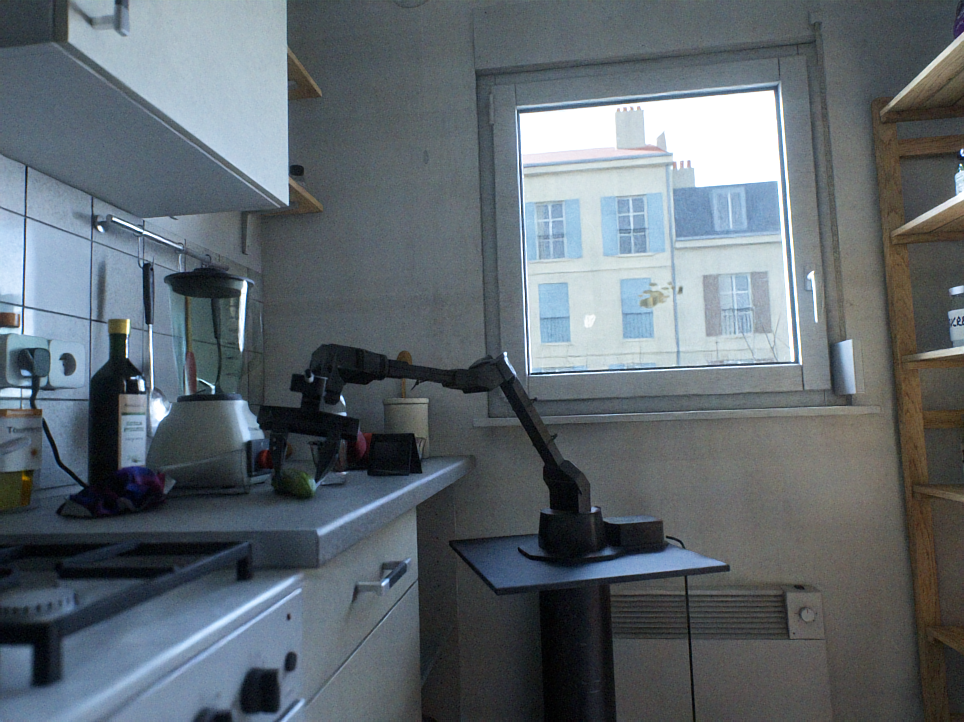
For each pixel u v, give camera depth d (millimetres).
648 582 1702
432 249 1845
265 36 1243
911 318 1621
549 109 1863
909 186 1695
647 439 1730
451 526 1758
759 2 1773
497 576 1116
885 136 1662
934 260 1674
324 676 748
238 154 1115
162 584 477
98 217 1215
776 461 1685
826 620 1641
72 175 1114
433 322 1828
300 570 695
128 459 951
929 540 1577
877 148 1677
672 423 1725
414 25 1904
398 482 1096
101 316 1220
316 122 1919
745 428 1701
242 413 1118
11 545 640
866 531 1645
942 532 1622
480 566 1194
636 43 1808
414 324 1835
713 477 1701
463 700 1738
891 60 1725
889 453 1652
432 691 1731
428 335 1827
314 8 1948
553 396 1774
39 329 1073
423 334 1829
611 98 1822
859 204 1708
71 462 1129
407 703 1108
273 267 1901
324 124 1916
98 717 355
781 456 1684
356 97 1909
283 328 1883
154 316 1379
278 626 584
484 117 1882
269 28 1263
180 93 948
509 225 1826
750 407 1728
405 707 1094
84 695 356
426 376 1120
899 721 1602
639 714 1599
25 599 500
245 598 542
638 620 1624
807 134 1742
